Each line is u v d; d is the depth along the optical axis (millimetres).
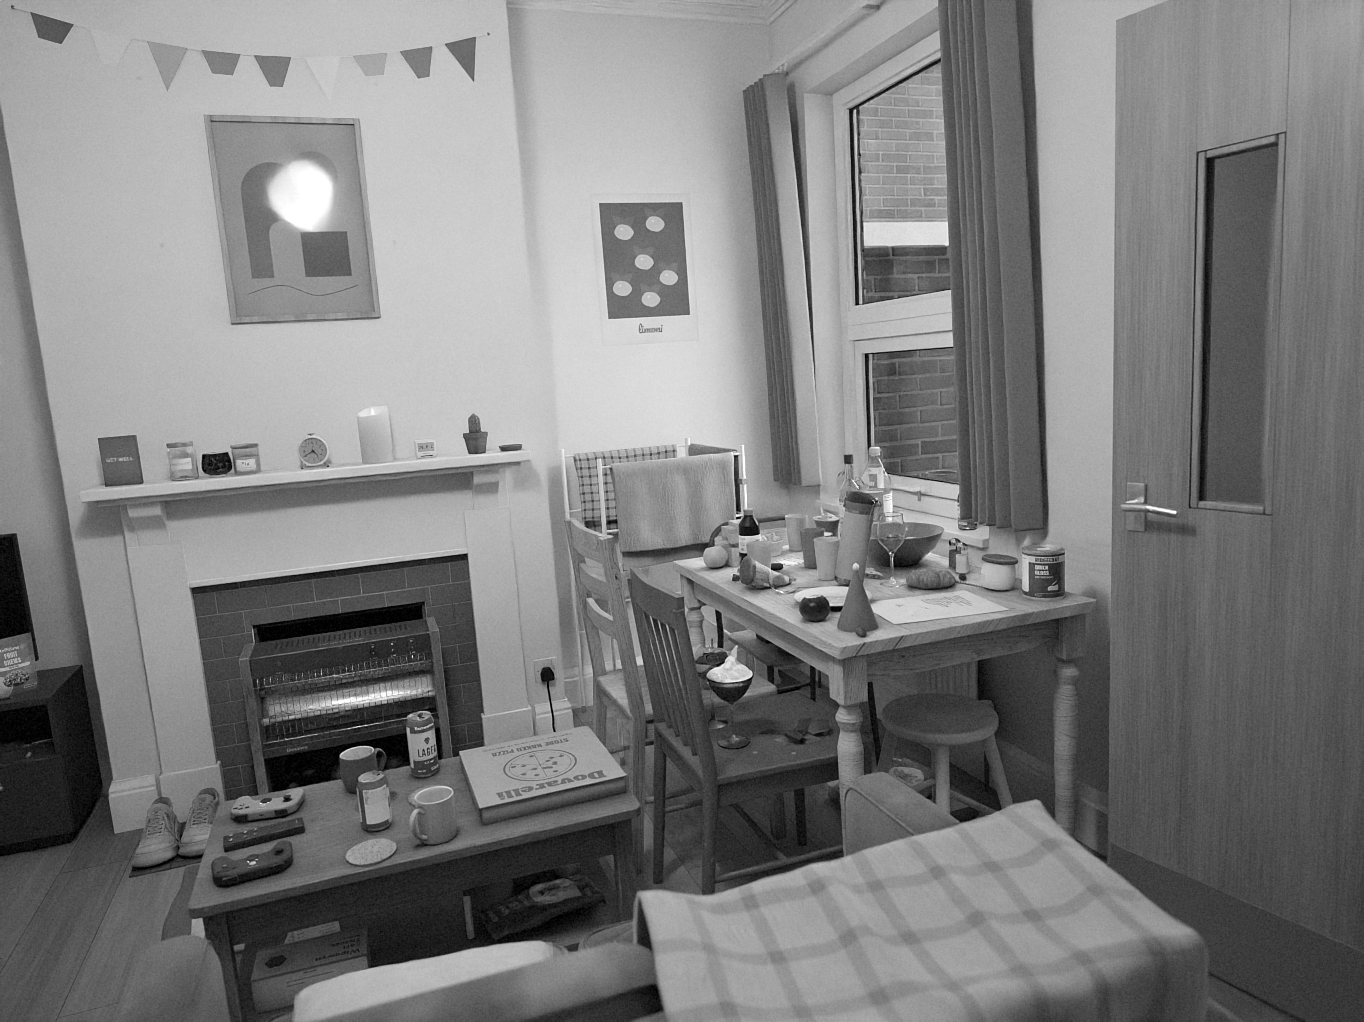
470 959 1310
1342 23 1518
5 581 2905
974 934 948
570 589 3733
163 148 2755
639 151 3605
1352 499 1602
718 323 3809
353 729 2943
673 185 3669
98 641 2860
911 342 3285
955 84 2473
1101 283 2254
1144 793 2025
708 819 2047
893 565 2680
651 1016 877
